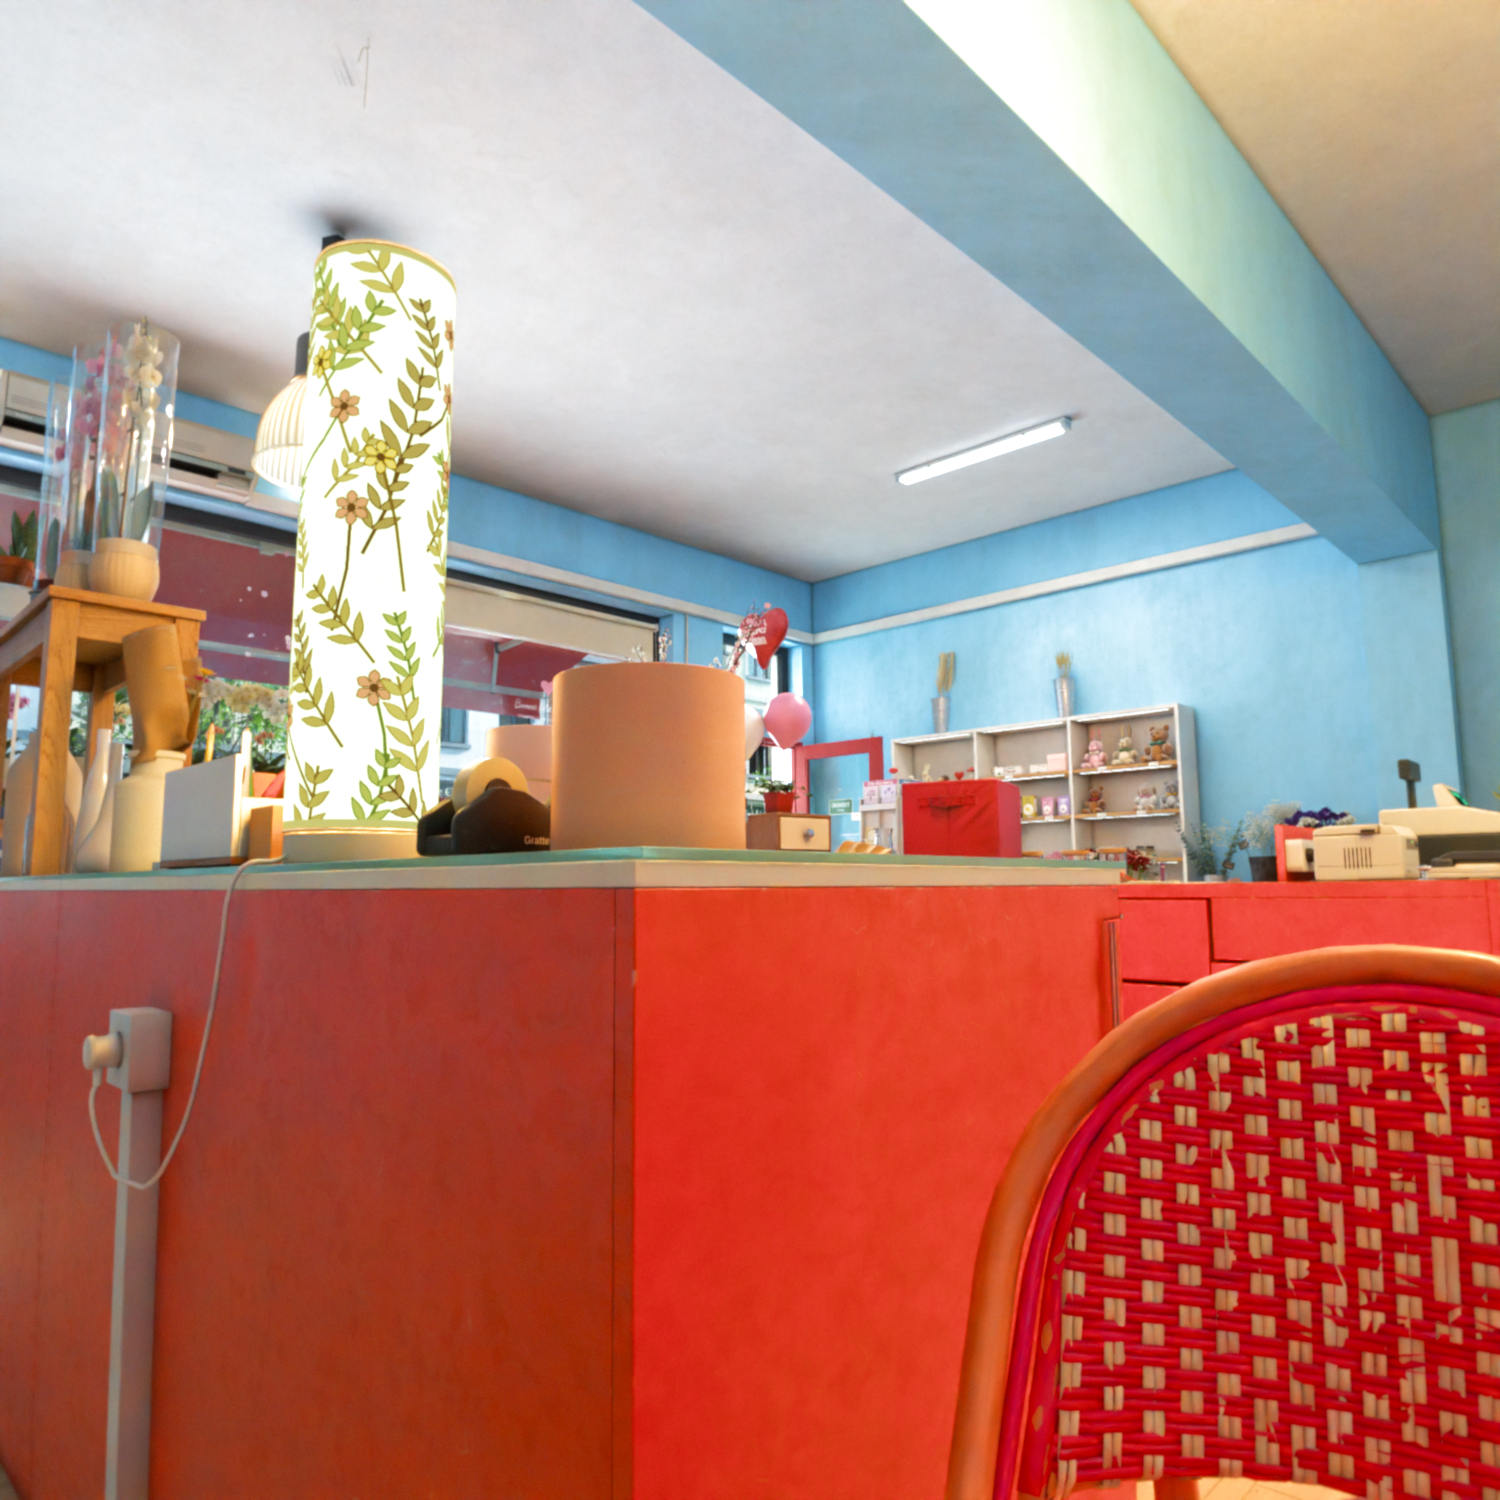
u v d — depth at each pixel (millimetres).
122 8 3229
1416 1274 570
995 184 2858
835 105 2562
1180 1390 594
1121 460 6872
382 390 1057
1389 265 4664
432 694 1074
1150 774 7229
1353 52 3441
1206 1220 619
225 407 5965
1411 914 1820
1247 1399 588
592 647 7904
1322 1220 599
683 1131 610
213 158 3936
